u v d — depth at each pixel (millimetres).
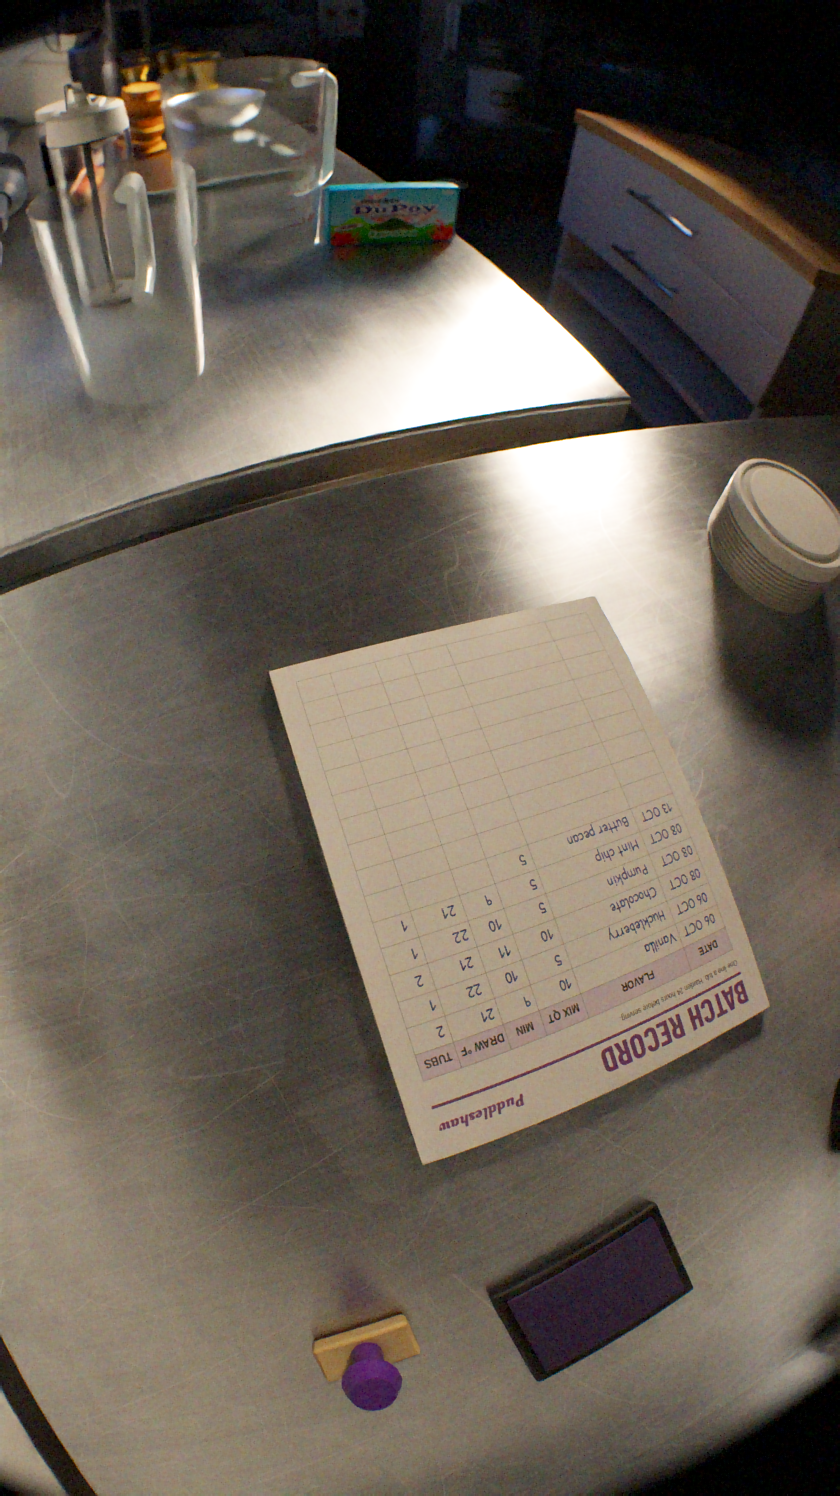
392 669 415
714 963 347
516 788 387
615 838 376
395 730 400
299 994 350
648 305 1389
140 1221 299
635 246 1122
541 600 444
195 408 515
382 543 460
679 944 352
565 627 429
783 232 766
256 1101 328
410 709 405
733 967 346
